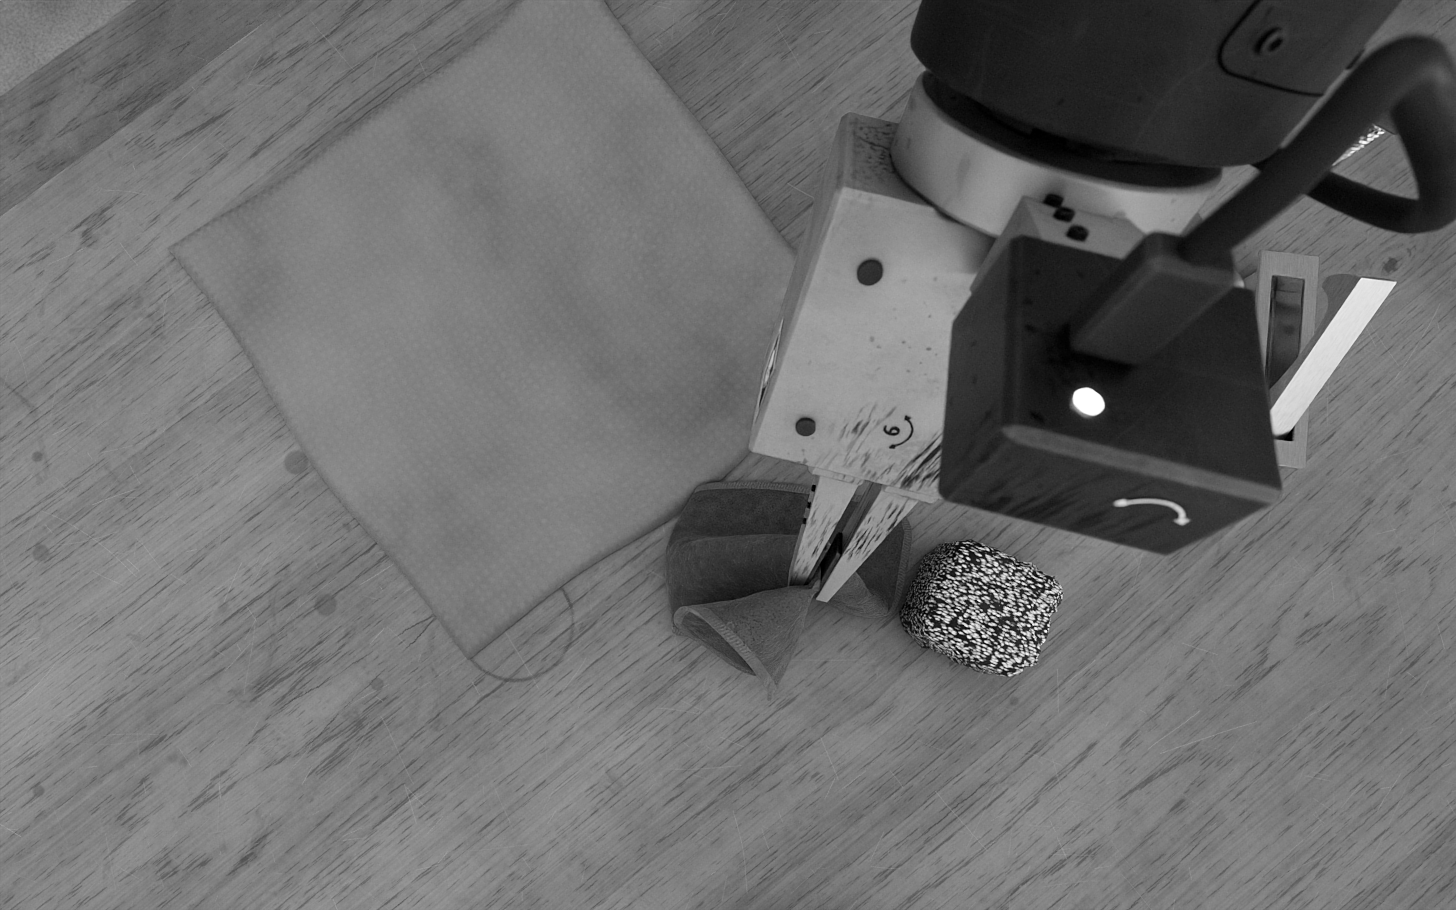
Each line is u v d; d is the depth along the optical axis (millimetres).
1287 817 378
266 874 380
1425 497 390
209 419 398
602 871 379
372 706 386
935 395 188
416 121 408
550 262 402
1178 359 106
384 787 382
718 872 378
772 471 393
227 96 411
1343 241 401
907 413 194
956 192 148
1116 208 137
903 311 172
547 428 395
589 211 404
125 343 401
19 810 383
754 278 400
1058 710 383
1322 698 382
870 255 163
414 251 403
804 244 200
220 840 381
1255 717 382
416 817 381
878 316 174
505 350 399
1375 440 392
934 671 385
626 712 384
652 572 390
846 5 413
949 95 153
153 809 382
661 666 386
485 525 391
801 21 412
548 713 385
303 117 410
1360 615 385
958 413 118
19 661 389
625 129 407
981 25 127
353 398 397
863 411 197
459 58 411
